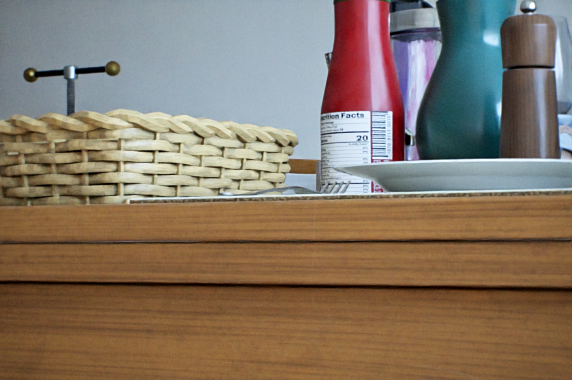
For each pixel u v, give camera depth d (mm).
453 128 1292
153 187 1130
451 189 983
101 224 984
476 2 1311
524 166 951
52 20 3415
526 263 839
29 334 1036
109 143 1113
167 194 1150
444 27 1334
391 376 895
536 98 1196
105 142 1113
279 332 935
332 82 1339
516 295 857
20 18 3463
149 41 3277
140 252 973
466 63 1307
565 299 842
